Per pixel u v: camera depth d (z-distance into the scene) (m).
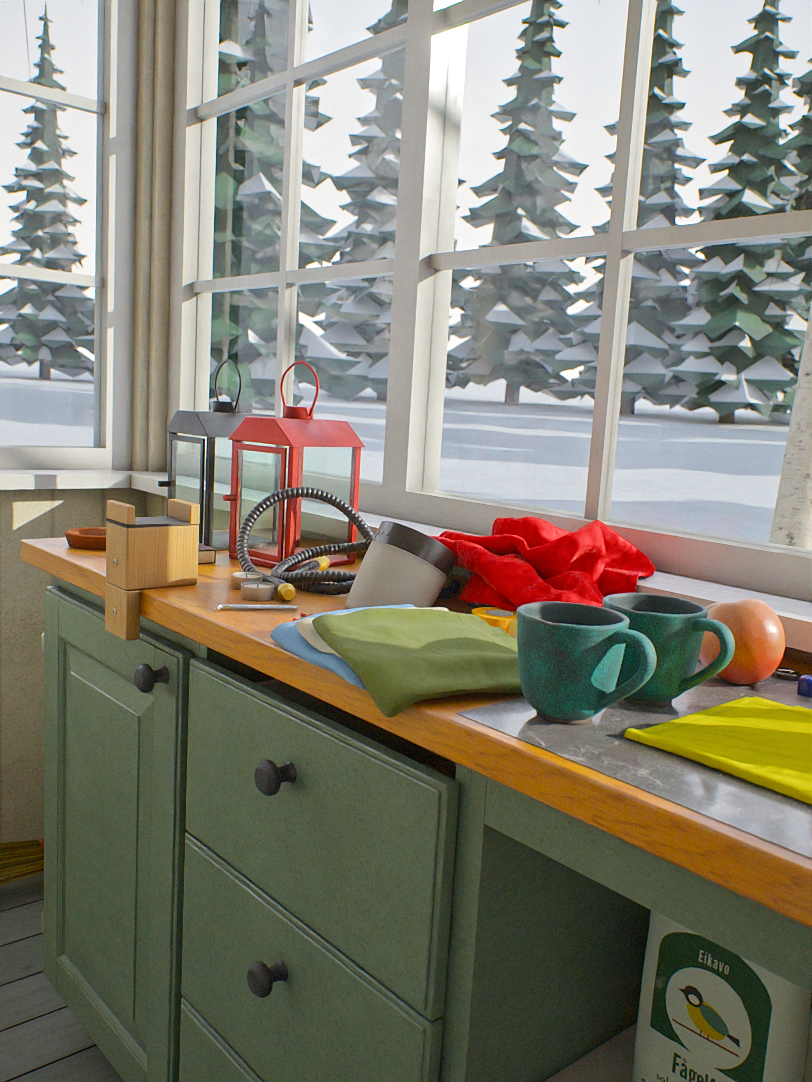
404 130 1.463
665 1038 0.804
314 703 1.171
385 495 1.544
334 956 0.893
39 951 1.747
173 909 1.148
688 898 0.617
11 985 1.645
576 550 1.068
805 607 0.978
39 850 1.917
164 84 1.991
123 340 2.072
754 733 0.716
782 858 0.525
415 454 1.507
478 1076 0.802
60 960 1.445
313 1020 0.921
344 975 0.878
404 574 1.053
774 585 1.044
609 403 1.230
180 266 2.023
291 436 1.267
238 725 1.001
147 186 2.020
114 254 2.031
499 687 0.776
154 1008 1.195
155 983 1.189
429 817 0.775
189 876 1.104
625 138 1.186
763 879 0.532
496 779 0.688
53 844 1.437
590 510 1.257
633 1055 0.906
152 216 2.033
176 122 2.004
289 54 1.720
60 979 1.445
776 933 0.571
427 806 0.777
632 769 0.640
